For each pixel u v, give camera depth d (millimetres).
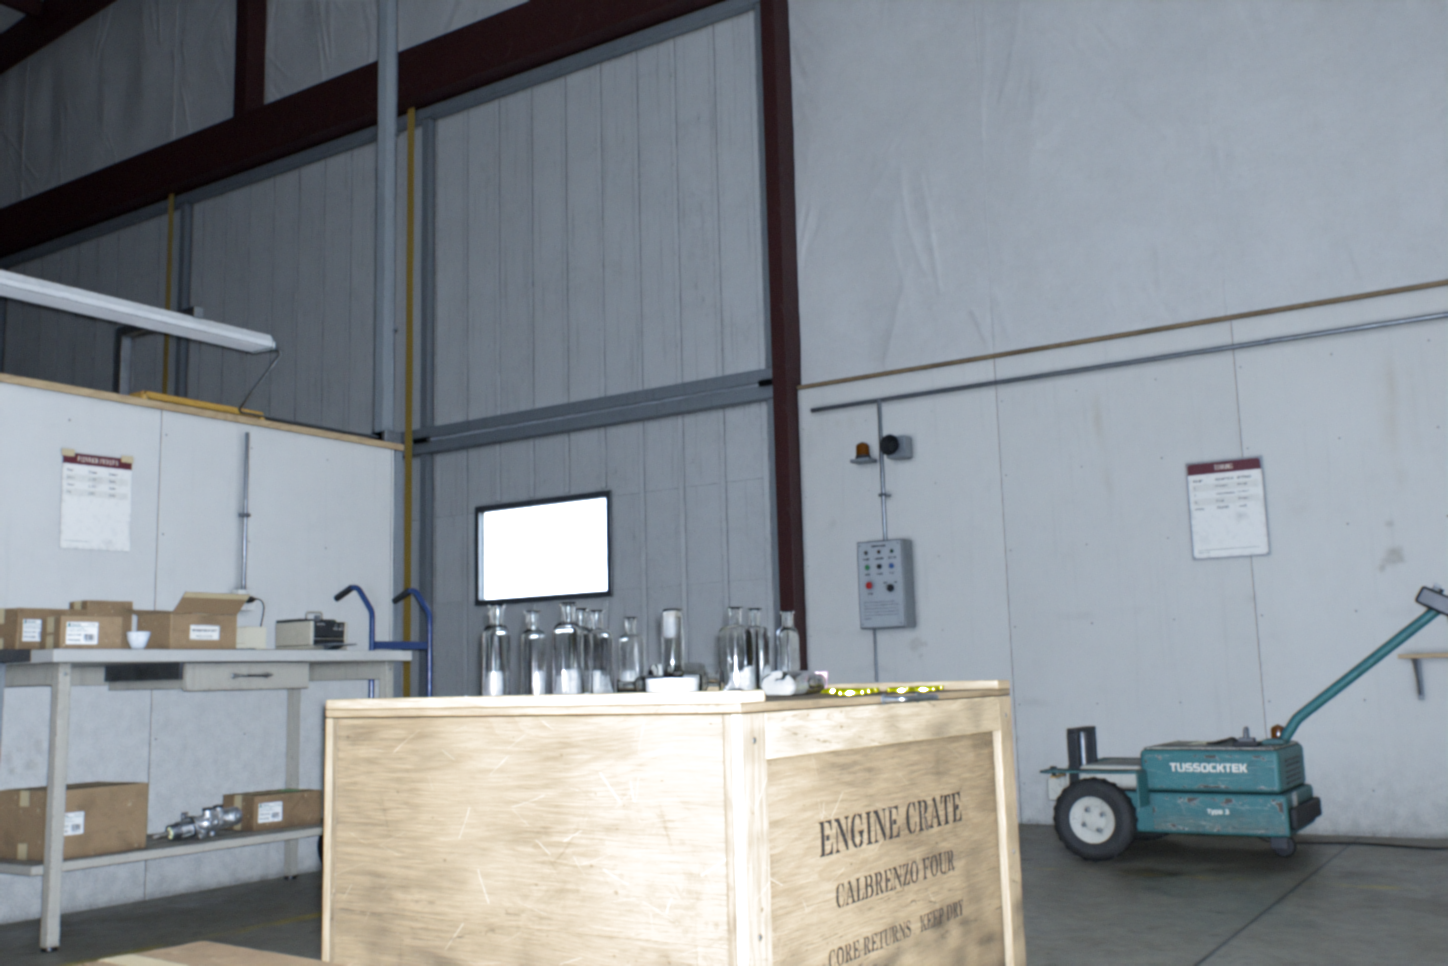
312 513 5876
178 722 5217
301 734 5705
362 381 9888
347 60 10400
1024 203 7175
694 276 8305
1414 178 6135
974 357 7163
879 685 2921
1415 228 6109
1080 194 7005
